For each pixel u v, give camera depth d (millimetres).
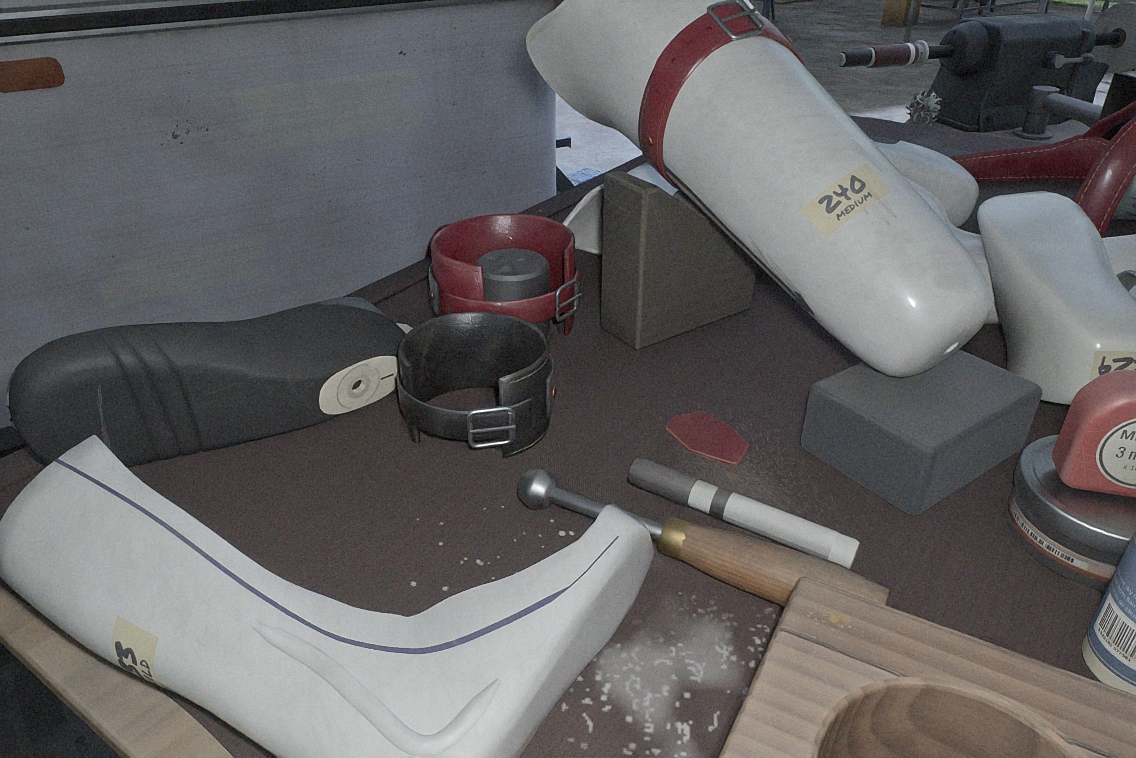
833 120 524
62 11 1131
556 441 560
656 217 609
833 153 509
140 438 514
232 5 1234
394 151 1494
